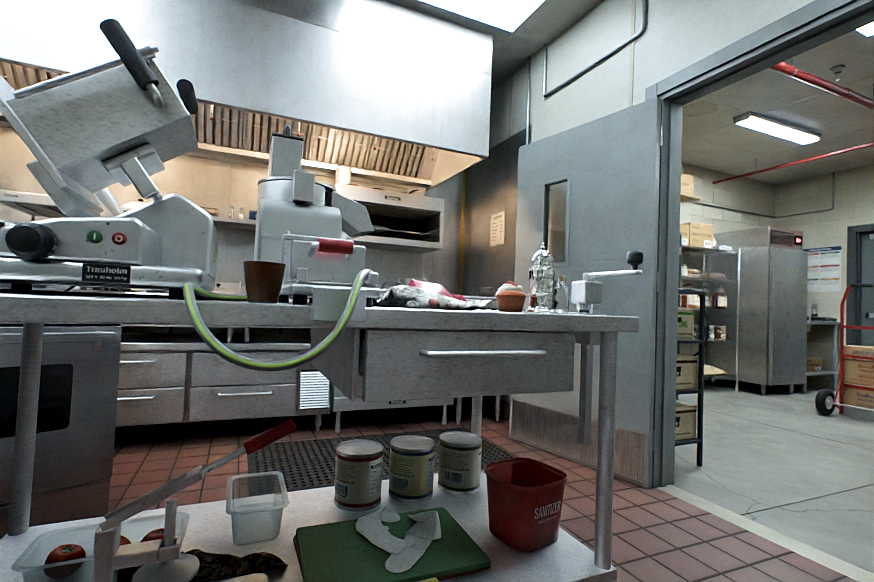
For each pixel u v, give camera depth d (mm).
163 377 2527
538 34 3103
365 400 832
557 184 3036
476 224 4057
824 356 5747
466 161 3381
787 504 2120
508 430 3187
